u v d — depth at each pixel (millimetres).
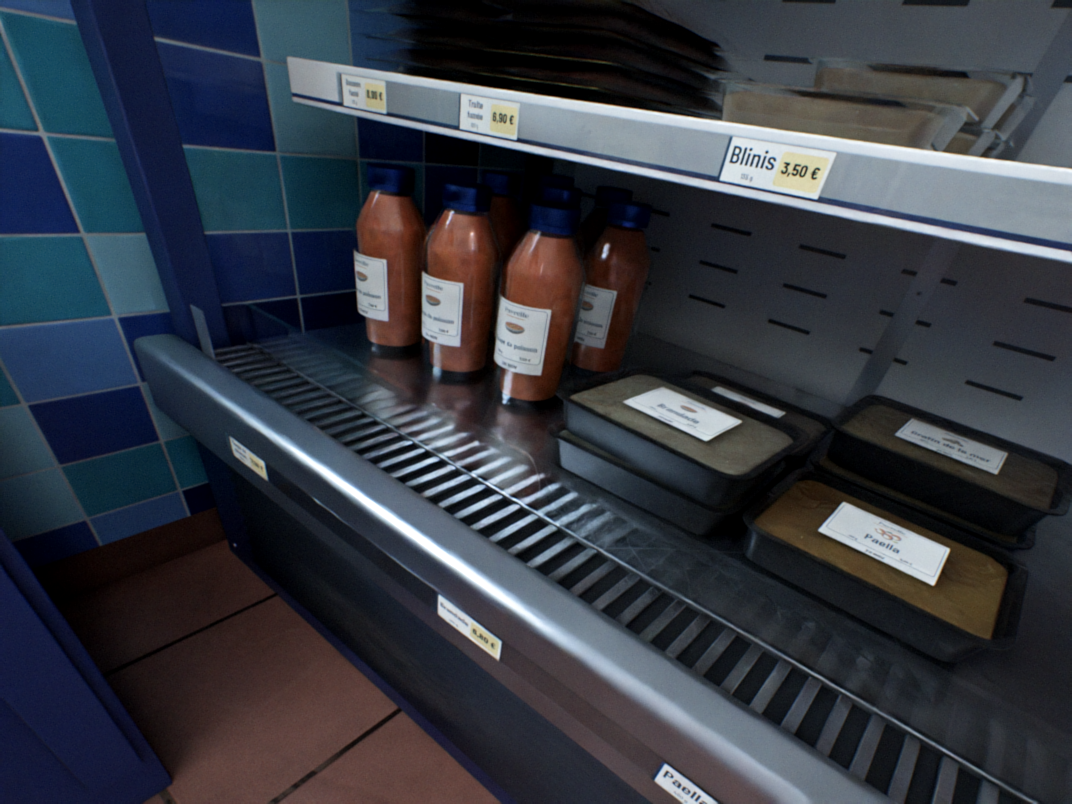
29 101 532
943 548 432
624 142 384
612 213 617
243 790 624
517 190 718
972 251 619
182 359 586
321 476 456
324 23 669
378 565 456
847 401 768
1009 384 648
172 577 864
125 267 648
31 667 421
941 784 306
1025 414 651
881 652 383
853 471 519
